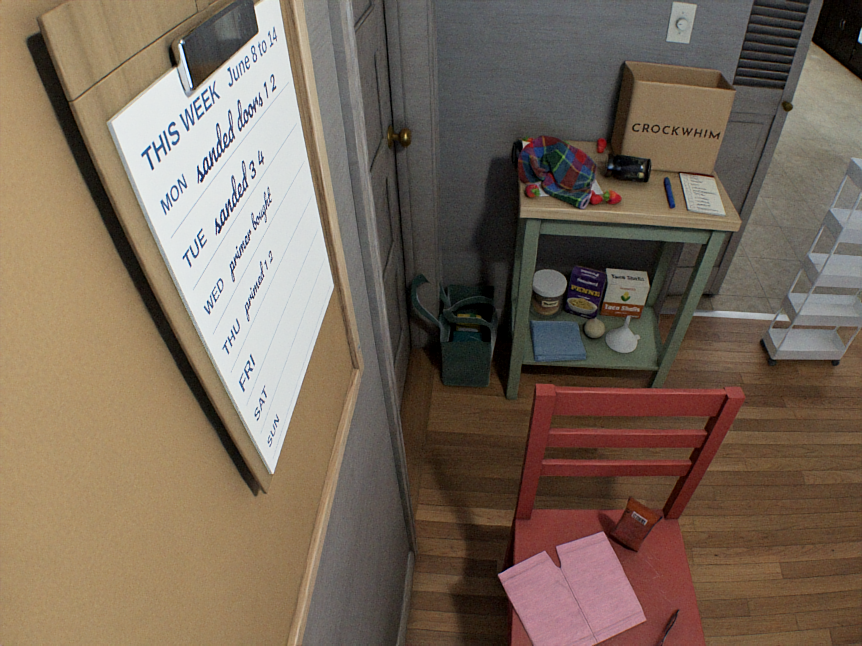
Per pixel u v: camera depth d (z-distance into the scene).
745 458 1.794
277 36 0.336
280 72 0.348
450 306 2.099
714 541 1.590
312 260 0.447
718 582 1.495
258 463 0.356
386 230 1.585
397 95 1.453
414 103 1.477
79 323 0.199
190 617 0.286
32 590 0.167
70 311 0.193
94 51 0.174
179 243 0.245
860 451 1.770
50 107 0.171
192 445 0.294
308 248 0.435
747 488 1.711
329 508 0.566
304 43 0.409
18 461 0.165
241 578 0.360
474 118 1.644
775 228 2.755
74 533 0.194
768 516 1.632
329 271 0.498
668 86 1.327
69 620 0.185
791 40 1.541
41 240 0.175
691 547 1.583
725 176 1.936
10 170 0.156
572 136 1.652
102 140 0.186
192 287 0.259
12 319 0.163
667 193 1.416
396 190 1.658
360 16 1.108
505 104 1.600
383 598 1.093
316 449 0.540
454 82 1.566
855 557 1.491
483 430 1.927
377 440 0.955
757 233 2.722
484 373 1.997
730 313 2.300
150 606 0.246
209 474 0.315
